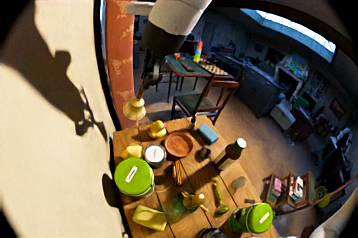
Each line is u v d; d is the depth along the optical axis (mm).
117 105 526
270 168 1281
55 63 93
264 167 1289
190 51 4529
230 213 295
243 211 246
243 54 6087
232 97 2476
